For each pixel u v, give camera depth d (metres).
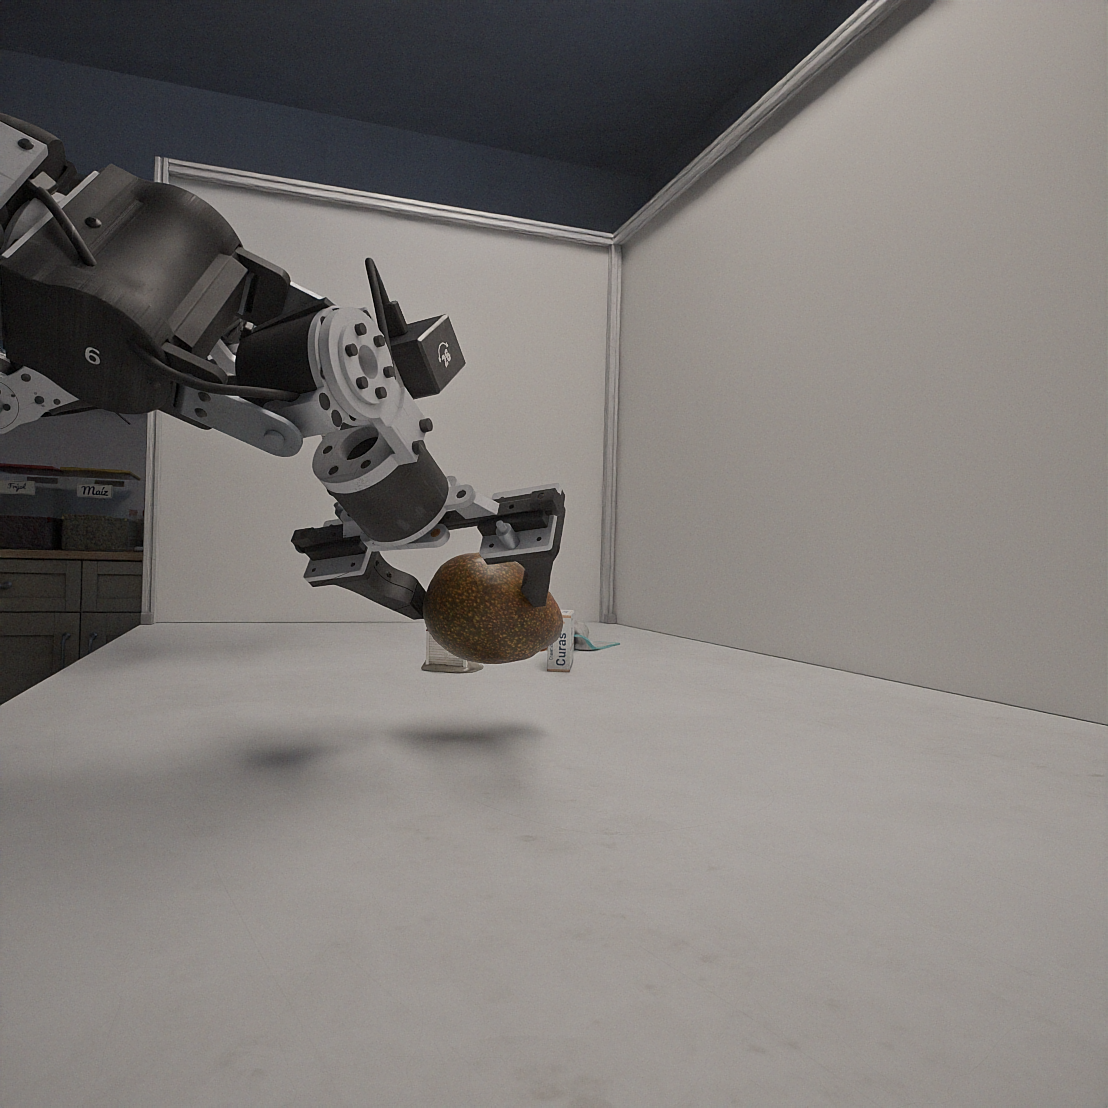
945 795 0.419
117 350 0.337
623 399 1.496
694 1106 0.174
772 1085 0.182
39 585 2.119
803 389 0.990
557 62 2.393
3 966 0.225
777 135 1.056
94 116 2.479
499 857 0.316
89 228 0.342
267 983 0.219
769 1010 0.213
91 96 2.476
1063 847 0.344
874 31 0.889
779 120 1.053
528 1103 0.174
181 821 0.348
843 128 0.933
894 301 0.849
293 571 1.347
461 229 1.439
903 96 0.845
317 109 2.680
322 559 0.498
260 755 0.464
